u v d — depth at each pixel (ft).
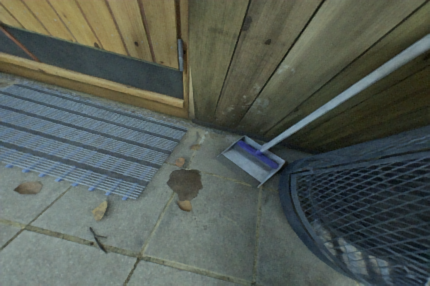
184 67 1.495
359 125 1.589
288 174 1.902
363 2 0.766
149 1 1.038
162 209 1.490
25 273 1.046
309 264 1.395
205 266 1.249
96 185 1.501
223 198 1.685
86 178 1.563
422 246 0.891
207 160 2.008
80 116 2.054
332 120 1.616
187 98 1.955
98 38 1.437
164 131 2.171
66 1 1.173
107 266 1.142
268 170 2.067
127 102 2.450
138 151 1.907
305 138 2.070
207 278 1.201
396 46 0.899
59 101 2.209
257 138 2.489
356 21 0.839
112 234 1.283
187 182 1.617
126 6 1.104
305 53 1.057
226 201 1.667
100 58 1.681
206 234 1.411
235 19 0.970
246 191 1.799
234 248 1.375
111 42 1.429
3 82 2.319
